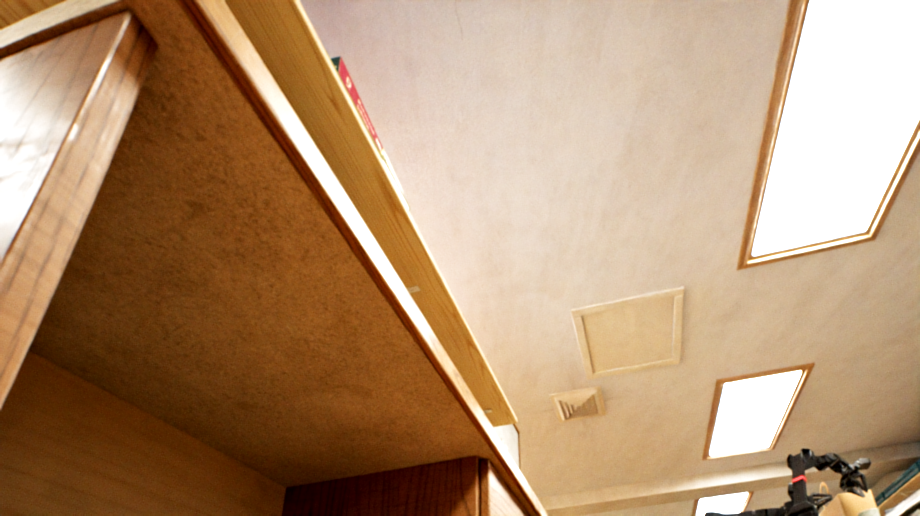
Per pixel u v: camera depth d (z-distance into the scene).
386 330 0.543
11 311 0.212
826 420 4.175
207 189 0.388
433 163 1.972
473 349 1.464
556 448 4.318
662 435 4.230
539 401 3.619
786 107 1.875
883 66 1.785
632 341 3.058
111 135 0.268
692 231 2.348
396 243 1.109
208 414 0.667
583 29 1.619
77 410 0.573
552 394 3.539
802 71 1.773
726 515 2.084
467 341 1.429
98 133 0.261
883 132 1.992
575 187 2.105
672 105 1.839
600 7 1.573
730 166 2.067
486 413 1.794
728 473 4.972
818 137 1.985
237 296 0.486
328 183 0.400
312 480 0.876
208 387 0.613
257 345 0.551
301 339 0.547
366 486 0.856
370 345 0.564
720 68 1.745
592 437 4.179
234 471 0.782
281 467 0.822
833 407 3.980
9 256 0.215
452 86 1.737
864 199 2.256
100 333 0.521
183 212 0.405
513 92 1.764
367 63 1.665
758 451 4.618
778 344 3.185
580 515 5.947
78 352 0.545
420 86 1.731
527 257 2.424
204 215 0.408
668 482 5.073
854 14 1.644
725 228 2.345
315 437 0.742
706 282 2.653
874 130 1.981
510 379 3.345
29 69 0.289
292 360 0.578
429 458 0.831
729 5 1.595
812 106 1.880
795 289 2.744
